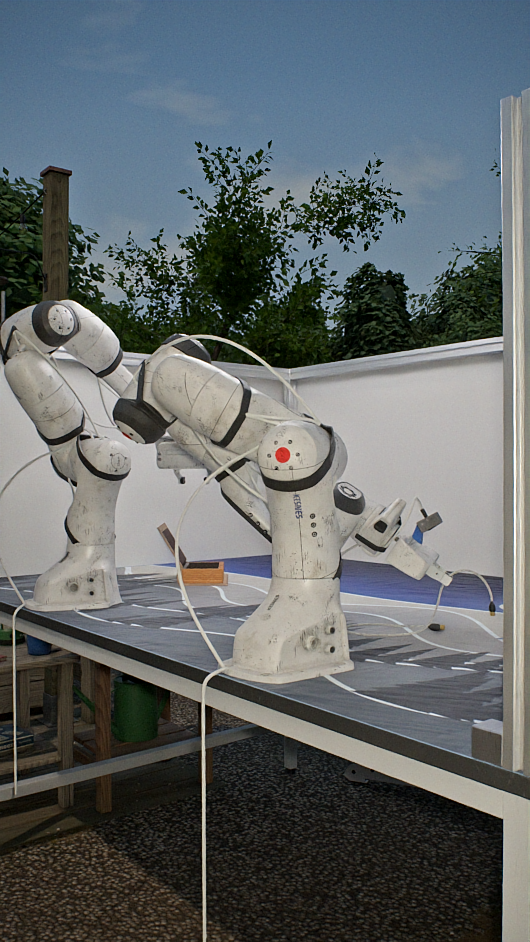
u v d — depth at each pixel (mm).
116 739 2875
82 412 1852
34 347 1754
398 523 1579
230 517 2890
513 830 826
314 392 2963
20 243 43155
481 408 2391
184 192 19534
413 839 2467
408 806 2715
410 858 2344
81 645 1600
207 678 1186
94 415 2552
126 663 1458
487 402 2374
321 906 2083
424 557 1481
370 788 2874
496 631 1542
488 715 1009
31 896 2130
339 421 2862
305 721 1079
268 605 1263
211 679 1232
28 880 2216
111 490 1844
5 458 2370
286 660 1199
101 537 1860
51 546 2461
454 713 1019
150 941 1924
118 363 2002
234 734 2845
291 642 1205
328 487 1243
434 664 1280
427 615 1719
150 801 2761
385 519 1483
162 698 2990
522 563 817
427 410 2551
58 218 3618
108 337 1924
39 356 1781
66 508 2492
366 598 1954
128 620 1671
